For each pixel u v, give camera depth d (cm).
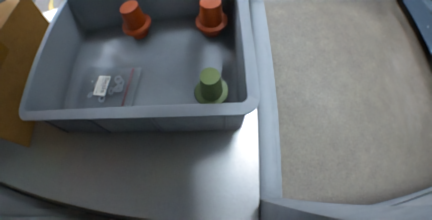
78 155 35.9
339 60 64.4
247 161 36.0
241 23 31.1
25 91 27.6
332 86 61.0
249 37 30.2
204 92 33.2
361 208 10.9
